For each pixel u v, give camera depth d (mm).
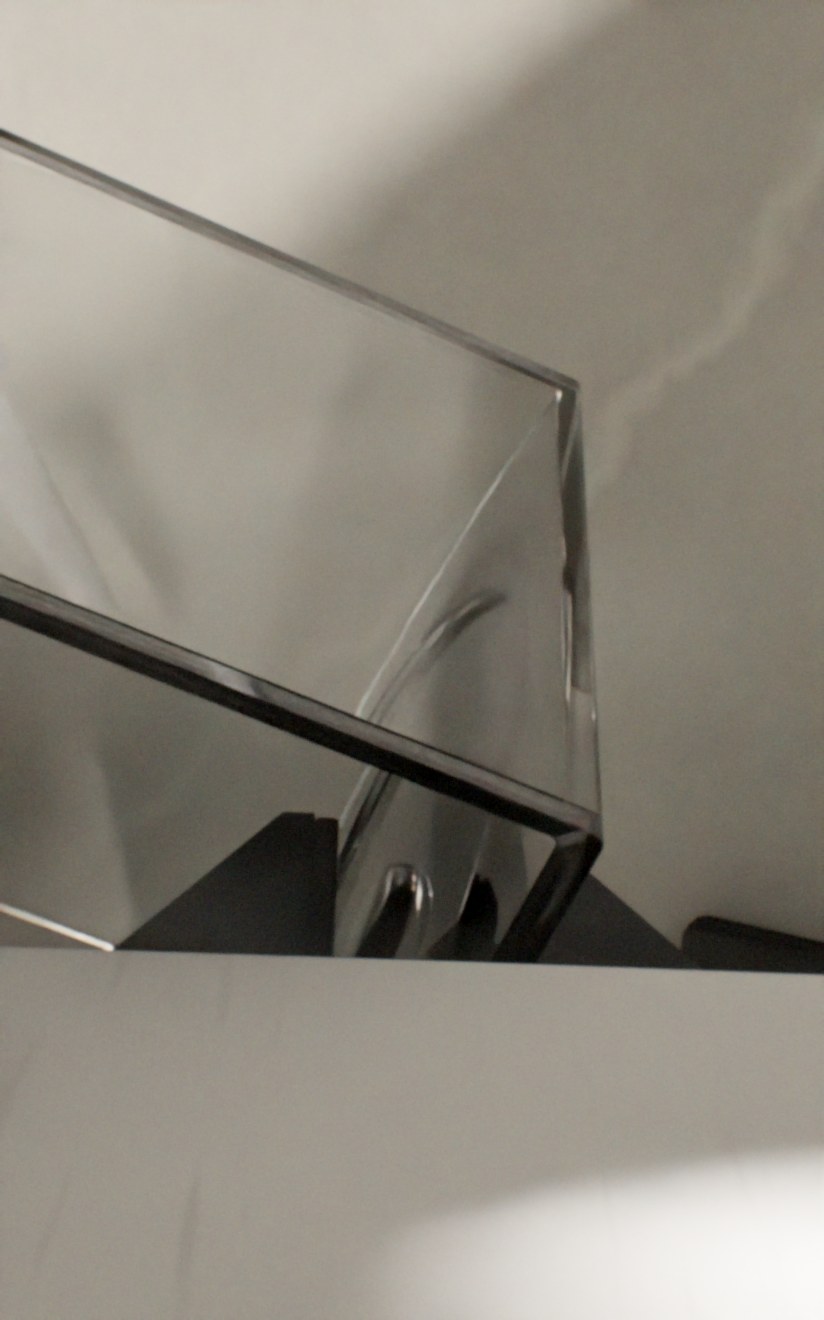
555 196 337
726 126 331
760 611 333
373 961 156
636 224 335
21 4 356
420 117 342
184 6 350
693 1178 132
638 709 339
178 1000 150
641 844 340
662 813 339
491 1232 126
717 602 335
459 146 340
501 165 339
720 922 335
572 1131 137
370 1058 144
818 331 329
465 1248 125
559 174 337
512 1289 121
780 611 333
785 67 328
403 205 343
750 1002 153
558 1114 138
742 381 332
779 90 328
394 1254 124
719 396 333
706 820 337
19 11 356
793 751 333
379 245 344
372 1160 132
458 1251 124
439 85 341
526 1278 122
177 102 351
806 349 330
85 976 152
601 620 339
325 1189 129
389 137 343
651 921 340
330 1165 132
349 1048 145
